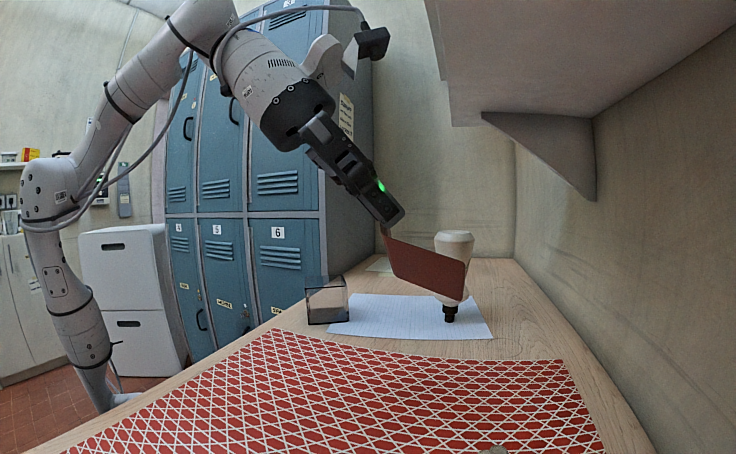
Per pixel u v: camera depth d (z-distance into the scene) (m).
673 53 0.075
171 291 1.190
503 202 0.948
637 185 0.201
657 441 0.071
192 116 0.895
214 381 0.266
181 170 0.942
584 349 0.285
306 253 0.746
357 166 0.185
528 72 0.216
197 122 0.879
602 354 0.244
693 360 0.073
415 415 0.231
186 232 0.959
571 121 0.316
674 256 0.131
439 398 0.255
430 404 0.247
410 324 0.463
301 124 0.205
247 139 0.779
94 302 0.226
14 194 0.562
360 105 0.938
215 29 0.197
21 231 0.582
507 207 0.944
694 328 0.084
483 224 0.985
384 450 0.183
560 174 0.335
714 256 0.073
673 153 0.126
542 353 0.309
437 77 0.977
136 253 0.956
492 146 0.939
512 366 0.293
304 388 0.280
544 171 0.580
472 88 0.285
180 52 0.190
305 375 0.308
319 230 0.726
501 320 0.443
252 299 0.844
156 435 0.147
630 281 0.212
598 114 0.276
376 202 0.206
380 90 1.068
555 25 0.126
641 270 0.190
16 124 0.487
